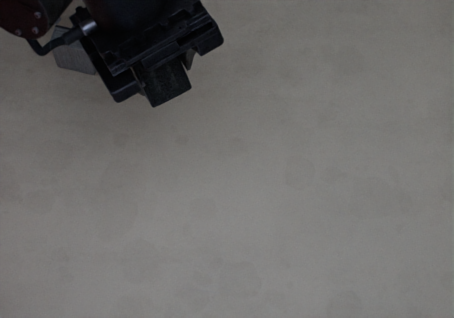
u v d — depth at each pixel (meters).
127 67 0.716
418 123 0.929
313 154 0.919
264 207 0.902
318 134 0.926
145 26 0.717
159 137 0.927
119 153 0.921
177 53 0.716
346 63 0.952
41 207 0.903
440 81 0.944
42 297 0.874
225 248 0.889
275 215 0.899
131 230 0.895
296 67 0.951
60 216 0.900
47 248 0.890
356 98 0.939
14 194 0.908
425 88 0.942
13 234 0.895
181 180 0.911
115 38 0.720
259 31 0.964
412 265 0.881
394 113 0.933
